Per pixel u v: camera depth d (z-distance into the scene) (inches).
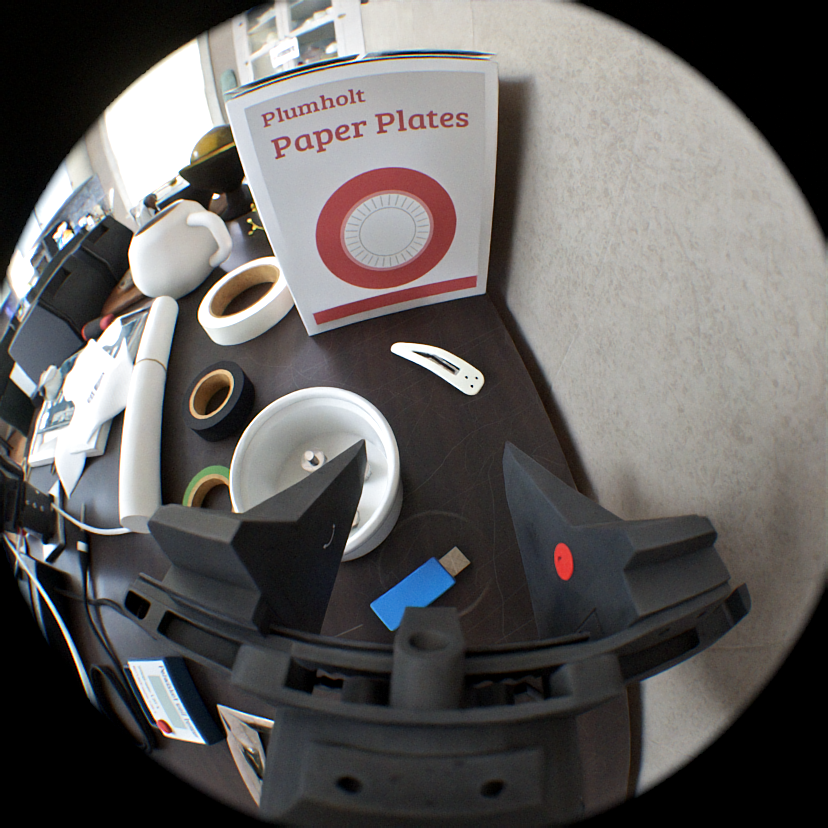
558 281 7.23
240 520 2.03
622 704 3.90
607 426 6.59
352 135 4.93
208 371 8.48
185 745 2.77
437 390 8.49
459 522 6.75
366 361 9.13
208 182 13.12
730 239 2.12
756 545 2.29
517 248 8.90
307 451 7.20
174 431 8.33
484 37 4.03
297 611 2.76
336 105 4.14
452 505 6.95
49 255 29.70
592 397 7.03
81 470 7.51
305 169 5.33
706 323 3.16
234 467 5.65
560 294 7.33
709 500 3.51
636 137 2.77
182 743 2.78
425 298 9.92
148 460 6.75
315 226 6.73
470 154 5.96
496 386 8.46
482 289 10.18
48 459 7.34
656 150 2.54
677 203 2.78
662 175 2.76
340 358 9.25
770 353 2.04
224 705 4.17
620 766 2.52
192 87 27.58
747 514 2.60
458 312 9.96
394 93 4.19
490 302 10.19
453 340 9.35
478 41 4.42
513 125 5.98
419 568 6.01
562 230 6.23
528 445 7.56
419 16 5.73
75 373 9.79
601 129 3.36
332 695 4.75
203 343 10.27
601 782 2.30
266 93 3.28
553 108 4.15
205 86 29.40
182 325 11.10
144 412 7.32
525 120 5.36
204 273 12.17
